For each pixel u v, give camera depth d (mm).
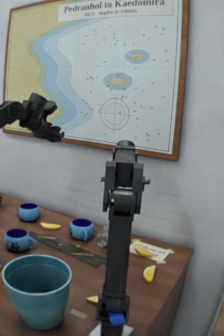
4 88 1487
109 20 1143
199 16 995
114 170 656
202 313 1222
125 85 1171
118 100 1198
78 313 770
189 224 1180
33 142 1483
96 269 1008
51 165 1455
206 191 1122
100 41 1181
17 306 641
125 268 656
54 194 1483
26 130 1461
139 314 781
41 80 1360
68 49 1260
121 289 658
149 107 1143
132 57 1133
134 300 847
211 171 1099
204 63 1030
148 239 1252
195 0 985
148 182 1026
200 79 1050
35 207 1403
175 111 1098
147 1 1052
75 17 1212
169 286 923
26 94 1419
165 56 1071
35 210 1333
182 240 1207
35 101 925
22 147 1527
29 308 627
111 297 664
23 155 1534
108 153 1292
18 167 1570
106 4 1133
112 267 657
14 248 1044
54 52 1297
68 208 1457
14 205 1503
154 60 1094
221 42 981
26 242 1067
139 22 1087
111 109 1220
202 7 980
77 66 1255
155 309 804
